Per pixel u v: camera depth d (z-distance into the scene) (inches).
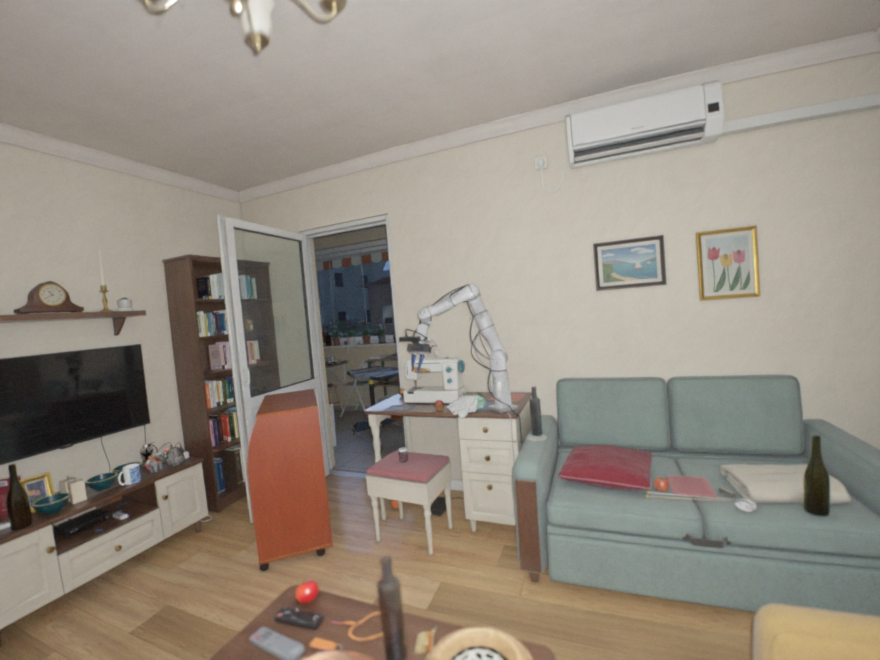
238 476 119.64
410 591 72.94
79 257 92.42
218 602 73.10
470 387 110.03
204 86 74.08
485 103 90.39
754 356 84.03
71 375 86.81
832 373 78.80
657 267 89.79
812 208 78.14
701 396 83.03
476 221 105.90
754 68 78.75
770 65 77.69
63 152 89.06
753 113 80.74
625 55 75.30
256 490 80.52
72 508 74.84
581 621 62.34
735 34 70.21
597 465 72.02
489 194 103.99
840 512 55.69
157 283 109.94
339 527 97.90
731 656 52.95
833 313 78.06
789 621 31.73
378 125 96.89
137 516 85.58
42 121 78.96
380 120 94.44
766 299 82.44
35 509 71.11
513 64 76.05
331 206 123.49
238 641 42.15
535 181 99.23
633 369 93.69
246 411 100.79
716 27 68.07
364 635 42.04
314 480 84.68
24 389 78.81
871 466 57.70
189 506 96.45
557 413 95.52
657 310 90.80
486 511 88.30
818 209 77.76
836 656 29.58
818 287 78.74
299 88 78.09
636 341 93.00
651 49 73.78
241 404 101.04
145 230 107.50
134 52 62.55
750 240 82.46
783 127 78.93
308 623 43.40
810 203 78.20
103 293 93.26
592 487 71.79
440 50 70.17
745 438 79.22
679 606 63.20
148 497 91.01
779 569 55.67
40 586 68.30
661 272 89.45
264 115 87.09
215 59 66.73
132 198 104.58
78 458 89.69
